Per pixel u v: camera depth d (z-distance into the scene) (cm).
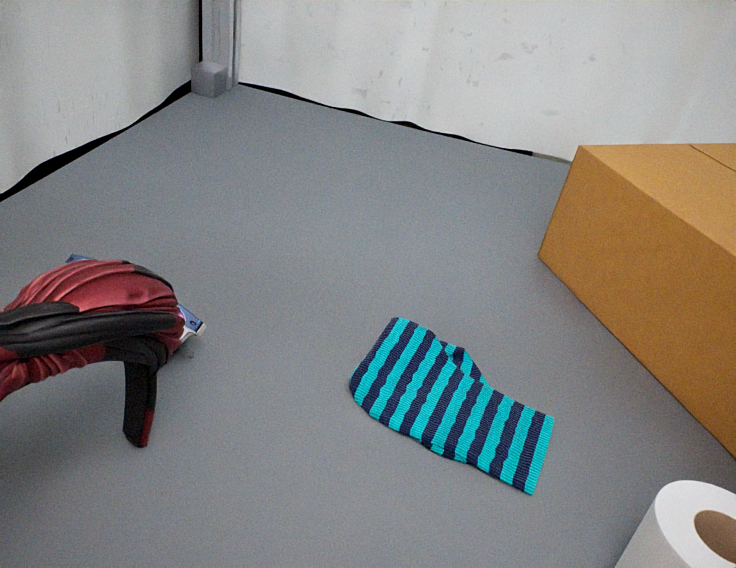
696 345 53.3
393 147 90.9
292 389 49.4
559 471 47.0
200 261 61.3
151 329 34.8
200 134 84.3
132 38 79.3
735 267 49.7
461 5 88.8
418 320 58.9
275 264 62.7
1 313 31.6
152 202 68.6
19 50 64.8
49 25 67.4
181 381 48.4
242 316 55.6
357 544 39.8
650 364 57.7
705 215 54.8
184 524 39.2
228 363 50.6
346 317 57.6
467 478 45.1
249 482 42.1
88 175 71.1
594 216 63.1
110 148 77.0
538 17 87.1
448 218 76.0
